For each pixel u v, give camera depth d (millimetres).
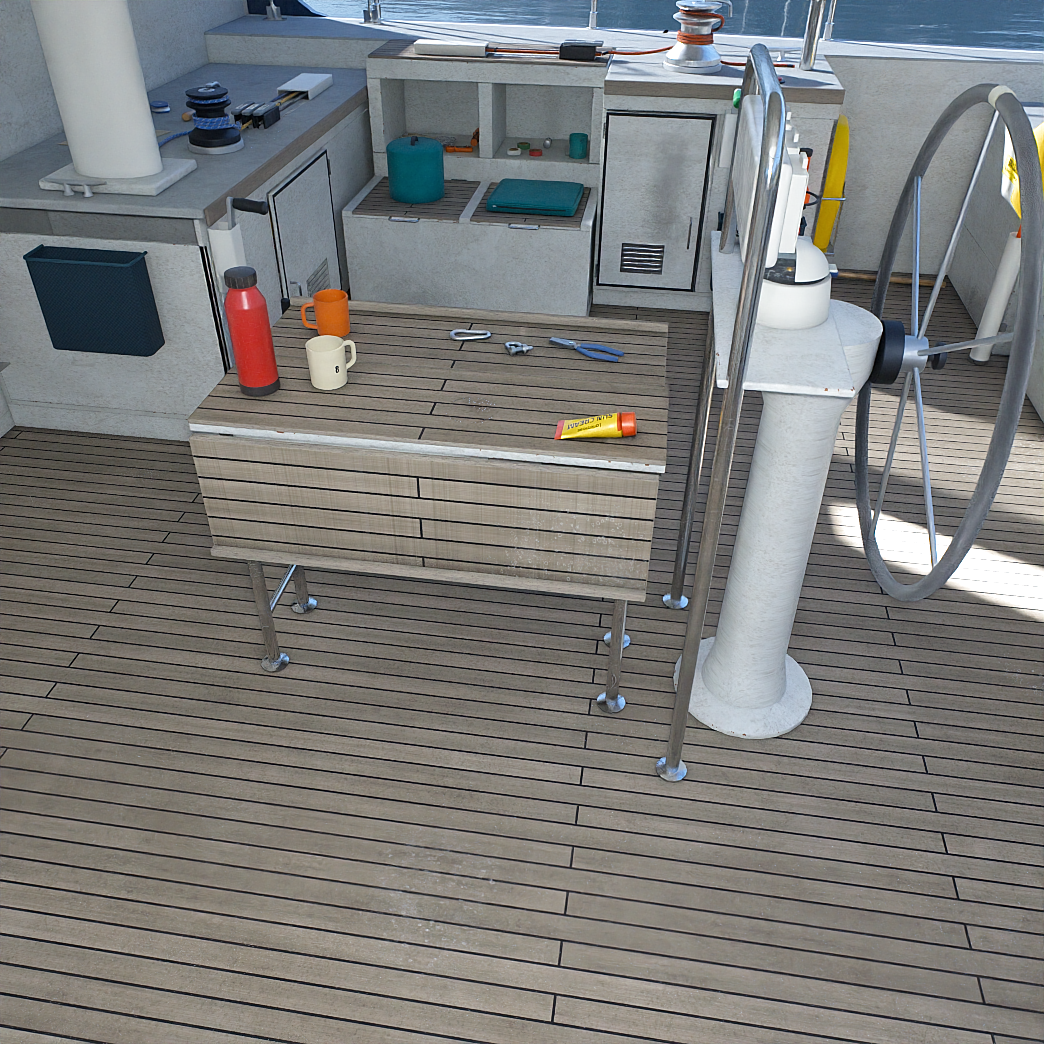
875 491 3001
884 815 2007
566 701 2264
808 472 1839
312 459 1874
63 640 2422
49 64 2694
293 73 4234
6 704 2243
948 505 2941
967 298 4165
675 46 3708
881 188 4301
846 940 1779
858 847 1943
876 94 4074
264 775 2080
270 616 2258
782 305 1640
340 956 1747
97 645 2408
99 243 2815
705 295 4029
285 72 4250
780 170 1304
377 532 1962
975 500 1381
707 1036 1635
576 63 3828
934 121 4102
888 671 2354
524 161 4084
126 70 2693
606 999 1686
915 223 1853
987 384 3594
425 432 1861
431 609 2529
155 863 1901
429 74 3931
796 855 1927
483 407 1943
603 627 2477
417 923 1801
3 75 3070
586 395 1988
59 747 2139
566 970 1728
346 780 2071
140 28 3831
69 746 2142
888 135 4164
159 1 3952
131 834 1955
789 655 2397
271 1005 1673
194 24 4258
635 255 3949
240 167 3045
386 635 2446
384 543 1977
